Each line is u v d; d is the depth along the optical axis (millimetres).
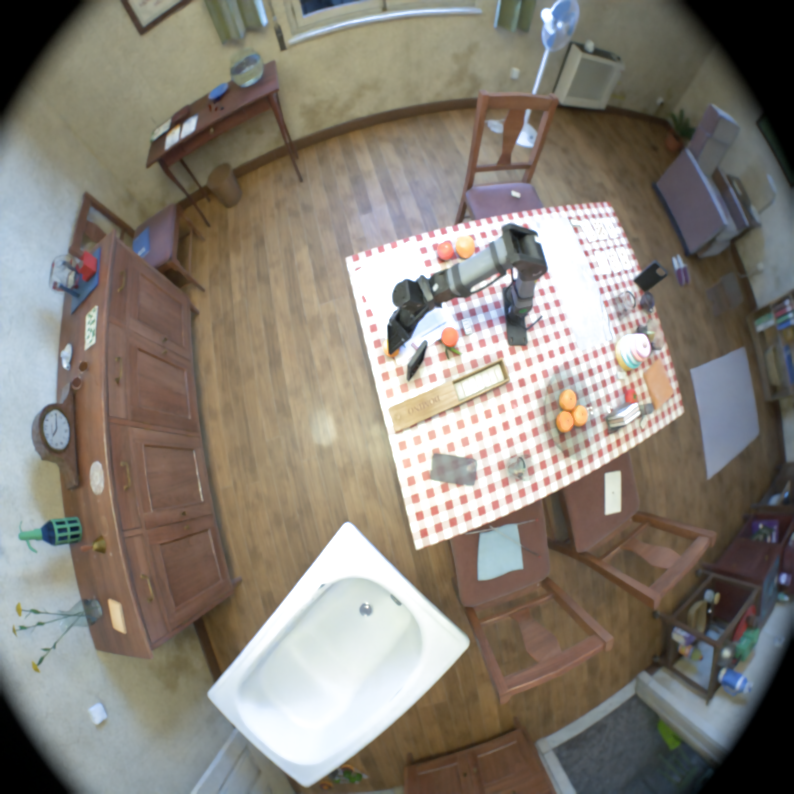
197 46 1004
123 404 1048
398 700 1047
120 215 1534
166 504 1207
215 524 1563
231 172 1810
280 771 1416
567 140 1976
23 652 393
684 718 773
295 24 1161
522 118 1053
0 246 539
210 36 989
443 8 1210
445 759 1298
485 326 1010
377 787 1413
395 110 1971
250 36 1108
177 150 1332
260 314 1889
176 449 1393
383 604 1472
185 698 1191
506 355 994
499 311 1015
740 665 683
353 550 1147
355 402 1778
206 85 1270
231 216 2024
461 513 938
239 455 1778
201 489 1523
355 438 1752
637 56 1291
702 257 1771
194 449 1553
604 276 1011
